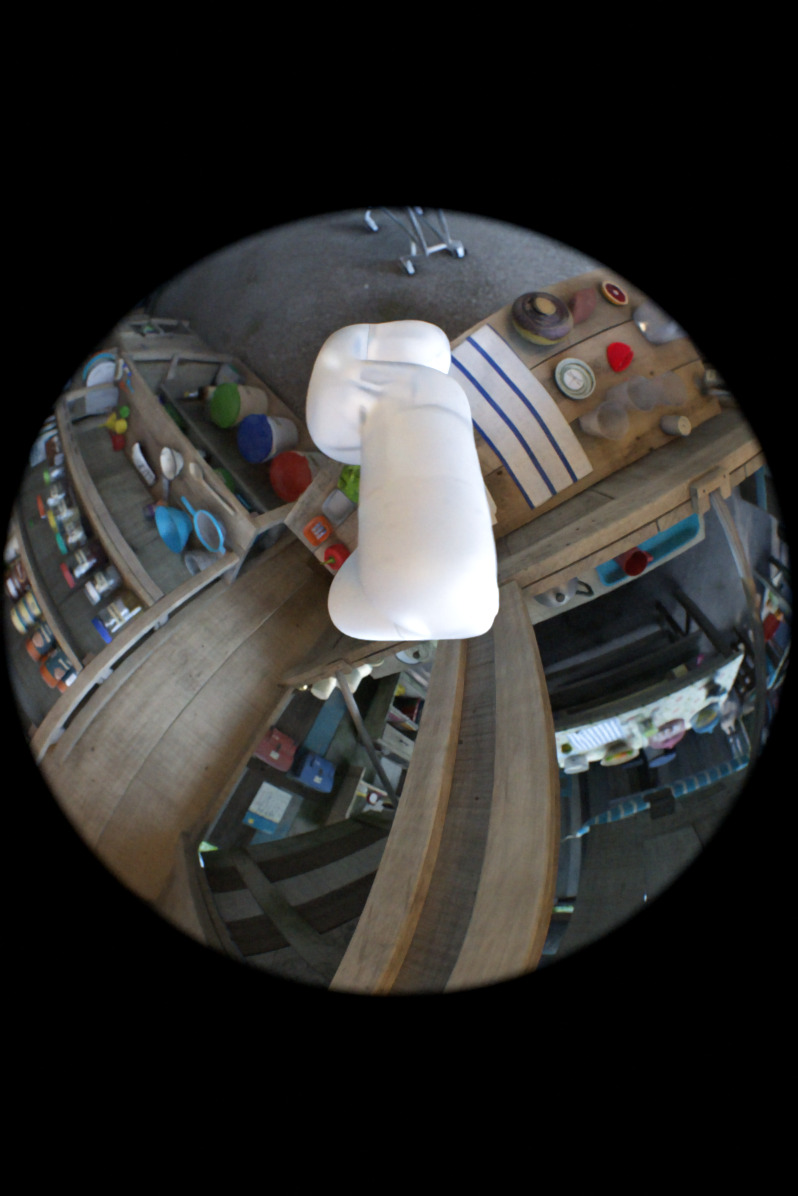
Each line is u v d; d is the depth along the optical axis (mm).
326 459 1257
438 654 365
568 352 266
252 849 462
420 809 179
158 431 524
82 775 210
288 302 693
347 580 217
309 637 1198
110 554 422
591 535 286
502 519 550
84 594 431
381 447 110
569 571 328
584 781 2323
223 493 632
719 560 778
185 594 585
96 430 456
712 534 739
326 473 602
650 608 1234
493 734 221
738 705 1158
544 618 793
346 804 1448
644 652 1446
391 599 104
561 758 1359
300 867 408
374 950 63
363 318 763
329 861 456
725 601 865
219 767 622
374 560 103
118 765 345
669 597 1123
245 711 802
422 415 105
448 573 93
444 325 725
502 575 390
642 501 235
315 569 1330
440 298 619
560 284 149
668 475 210
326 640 1064
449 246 286
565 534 337
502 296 527
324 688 930
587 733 1091
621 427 317
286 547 1307
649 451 314
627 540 264
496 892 82
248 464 1312
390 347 133
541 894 64
